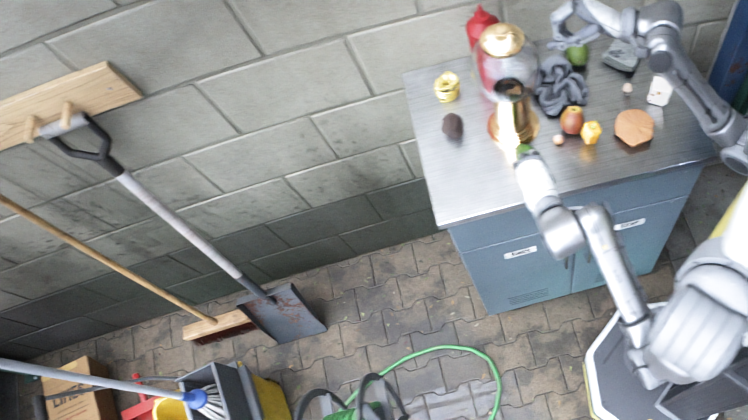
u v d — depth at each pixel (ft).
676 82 2.878
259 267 6.019
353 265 6.476
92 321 5.849
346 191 5.098
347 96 3.877
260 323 5.901
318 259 6.268
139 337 6.288
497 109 3.373
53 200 3.823
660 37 2.655
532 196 2.928
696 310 1.814
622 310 3.061
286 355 6.247
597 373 5.357
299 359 6.237
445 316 6.347
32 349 6.000
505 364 6.235
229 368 5.098
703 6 3.942
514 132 3.570
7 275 4.472
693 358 1.844
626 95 3.732
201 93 3.387
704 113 3.086
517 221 3.922
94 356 6.234
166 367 6.210
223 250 5.375
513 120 3.441
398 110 4.209
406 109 4.226
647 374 3.073
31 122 2.926
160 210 3.955
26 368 2.924
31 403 6.110
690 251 6.528
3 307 4.927
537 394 6.172
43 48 2.633
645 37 2.786
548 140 3.675
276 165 4.387
